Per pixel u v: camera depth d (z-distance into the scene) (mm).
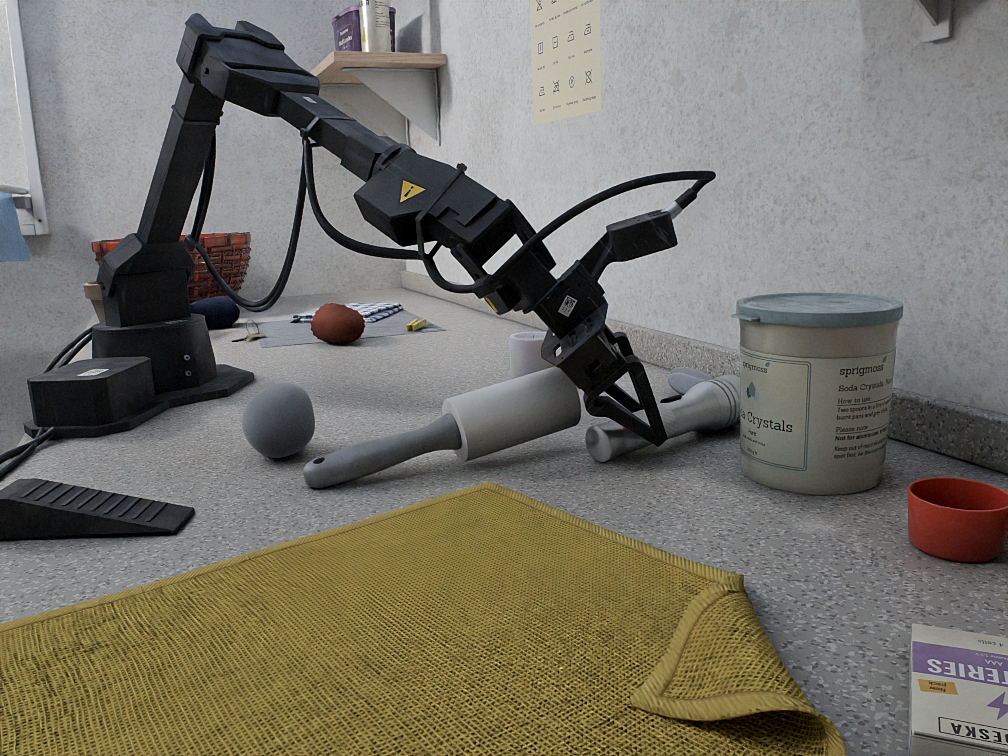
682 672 344
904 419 655
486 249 624
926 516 452
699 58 868
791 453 555
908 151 641
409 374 994
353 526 530
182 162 834
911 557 457
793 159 760
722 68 836
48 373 801
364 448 615
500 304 640
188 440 746
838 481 551
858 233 699
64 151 1664
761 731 313
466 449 630
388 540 508
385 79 1599
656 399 830
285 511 565
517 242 1367
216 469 660
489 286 611
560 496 574
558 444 693
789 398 547
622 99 1018
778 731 311
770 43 768
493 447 640
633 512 540
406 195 631
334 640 393
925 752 285
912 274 653
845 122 697
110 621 417
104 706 344
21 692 354
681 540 493
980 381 607
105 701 348
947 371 633
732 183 845
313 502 580
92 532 526
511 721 327
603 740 313
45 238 1681
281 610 423
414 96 1627
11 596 449
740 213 839
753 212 820
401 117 1839
